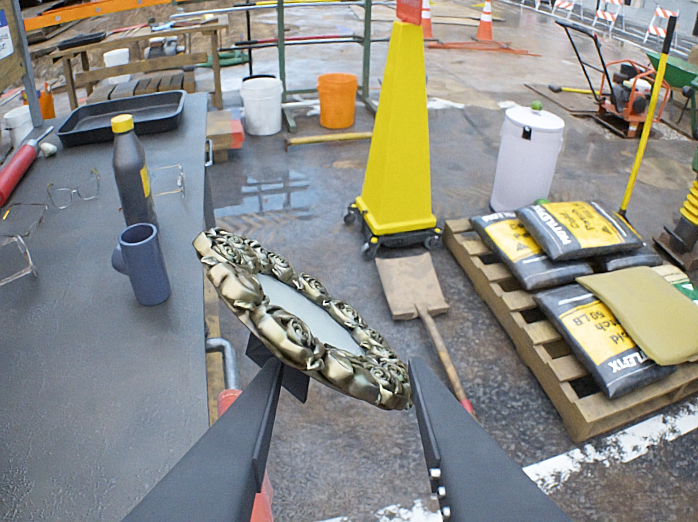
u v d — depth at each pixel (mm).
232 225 2493
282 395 1632
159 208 944
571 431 1471
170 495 97
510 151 2384
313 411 1581
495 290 1933
